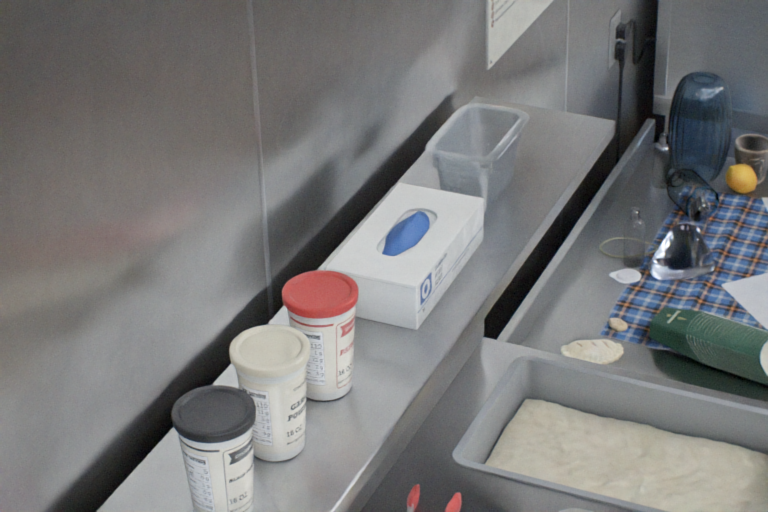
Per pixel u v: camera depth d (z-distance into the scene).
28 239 1.562
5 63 1.469
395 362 1.953
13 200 1.525
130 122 1.694
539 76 2.979
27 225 1.555
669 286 3.125
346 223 2.281
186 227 1.853
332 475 1.770
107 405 1.766
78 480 1.739
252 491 1.703
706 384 2.843
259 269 2.052
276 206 2.061
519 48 2.839
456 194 2.173
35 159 1.546
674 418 2.670
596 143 2.432
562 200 2.303
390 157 2.383
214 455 1.636
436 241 2.068
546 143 2.436
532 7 2.847
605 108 3.461
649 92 3.809
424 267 2.014
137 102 1.699
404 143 2.424
